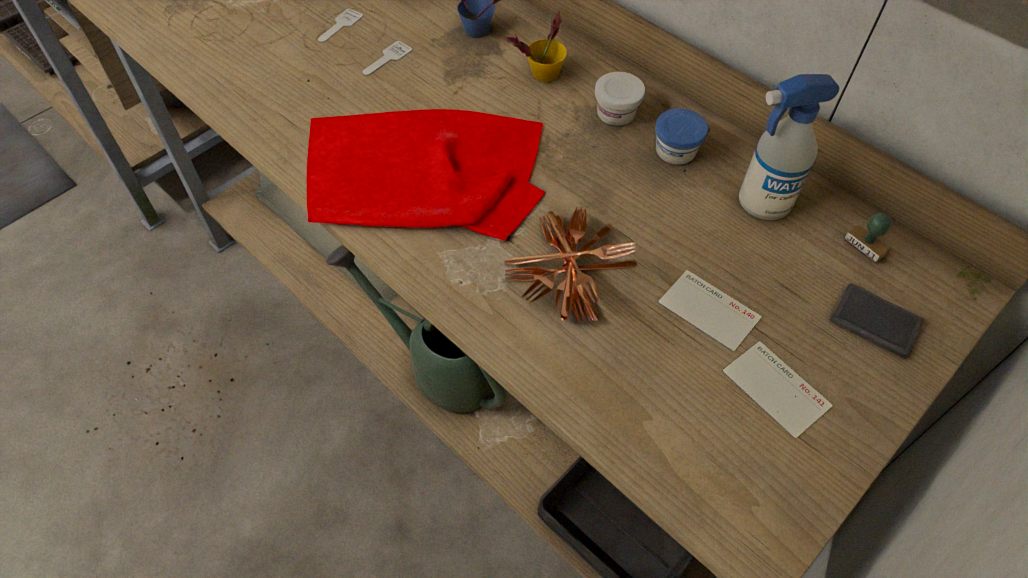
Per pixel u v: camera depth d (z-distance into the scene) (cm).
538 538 177.2
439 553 175.4
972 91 102.1
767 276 113.5
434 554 175.3
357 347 183.4
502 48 143.7
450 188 122.0
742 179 124.6
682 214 120.4
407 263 115.1
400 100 135.7
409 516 180.3
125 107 206.5
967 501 75.9
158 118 183.9
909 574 75.2
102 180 241.6
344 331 185.9
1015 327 118.9
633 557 149.5
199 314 212.8
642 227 119.0
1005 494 65.6
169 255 224.6
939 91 105.3
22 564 174.3
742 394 102.5
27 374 202.2
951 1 97.2
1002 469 72.8
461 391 164.2
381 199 121.9
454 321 109.2
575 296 110.9
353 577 172.4
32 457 189.0
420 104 135.1
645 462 97.1
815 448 98.1
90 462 188.2
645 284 112.8
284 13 150.0
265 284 218.5
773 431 99.4
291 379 201.1
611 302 111.0
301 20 148.8
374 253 116.2
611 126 131.7
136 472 186.7
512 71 140.0
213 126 133.9
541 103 135.1
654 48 134.5
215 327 210.3
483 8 145.8
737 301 110.8
